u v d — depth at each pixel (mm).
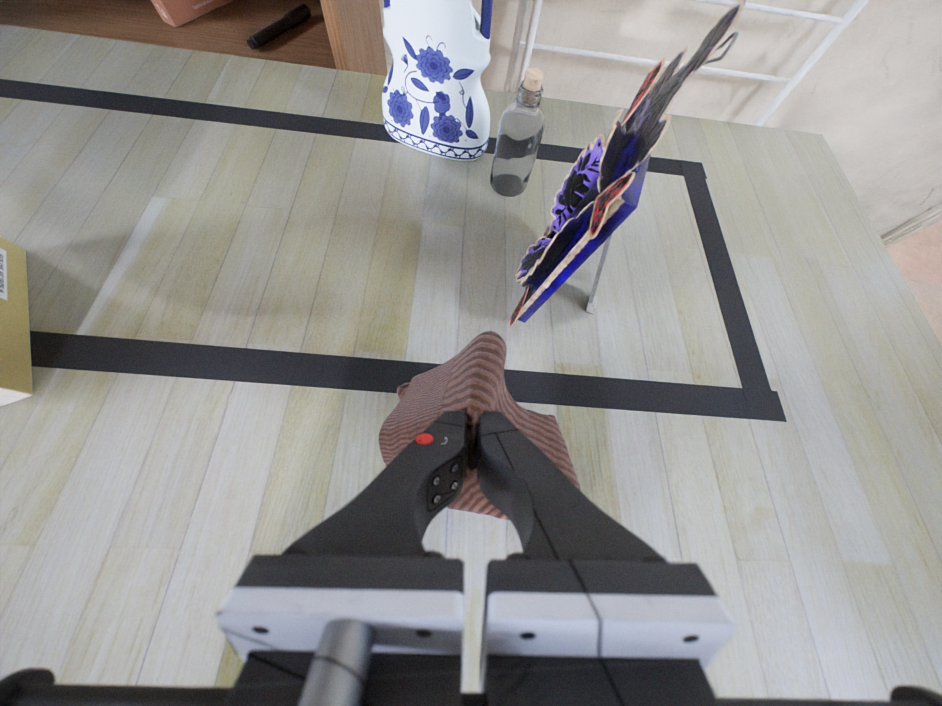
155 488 208
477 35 259
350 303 270
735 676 200
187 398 230
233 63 371
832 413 275
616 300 298
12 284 238
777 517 238
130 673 174
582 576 61
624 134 187
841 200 383
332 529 79
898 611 222
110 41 365
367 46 542
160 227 280
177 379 234
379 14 607
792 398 277
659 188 361
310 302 267
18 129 306
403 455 103
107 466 210
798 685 201
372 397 243
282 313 261
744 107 762
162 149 313
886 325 317
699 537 228
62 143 305
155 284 260
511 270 299
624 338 283
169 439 219
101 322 244
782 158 403
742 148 403
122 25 505
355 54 483
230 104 346
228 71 365
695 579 61
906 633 218
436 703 55
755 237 346
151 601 186
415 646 59
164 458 214
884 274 344
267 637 58
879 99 739
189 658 179
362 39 513
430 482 100
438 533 213
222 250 278
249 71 369
